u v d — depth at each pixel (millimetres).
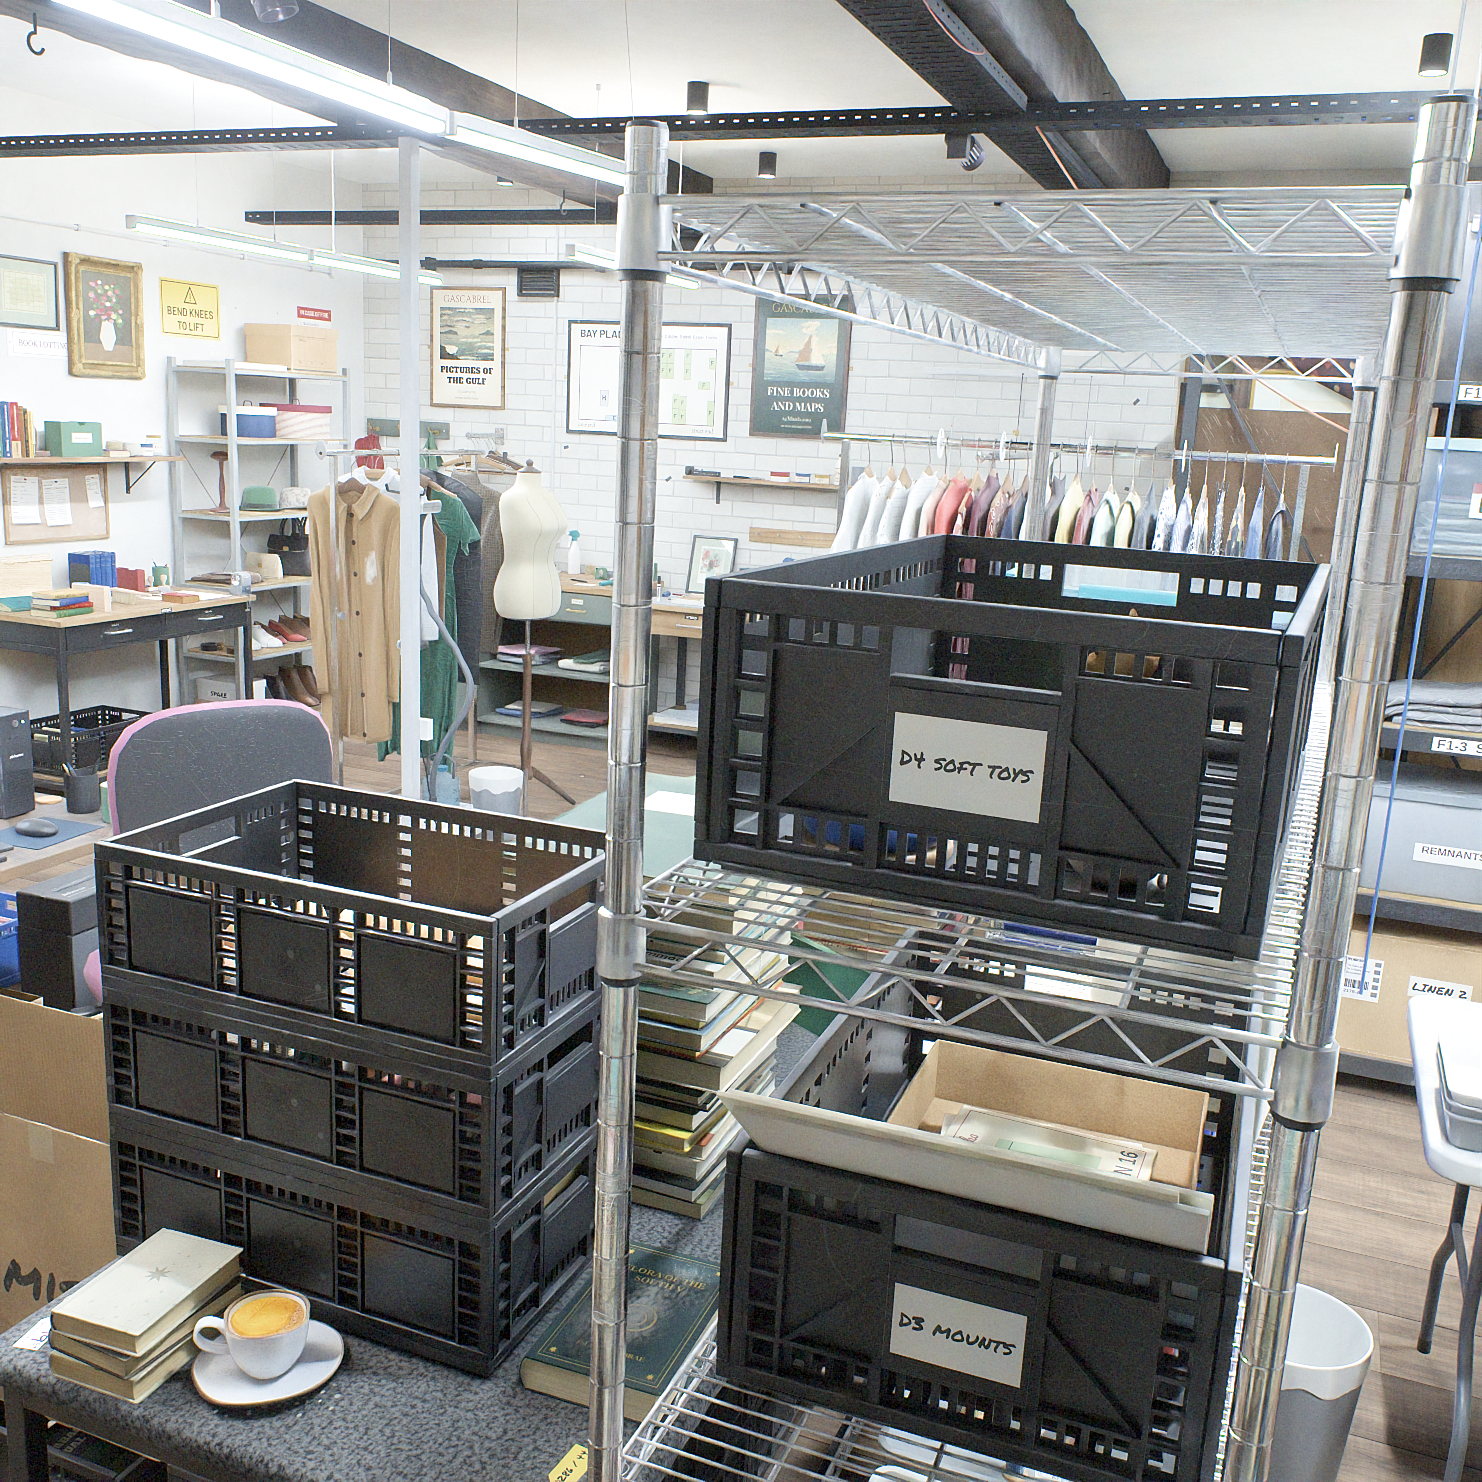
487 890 1901
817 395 7608
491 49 5096
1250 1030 1398
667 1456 1521
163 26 2299
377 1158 1607
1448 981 4027
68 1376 1578
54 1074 2131
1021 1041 841
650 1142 1947
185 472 7402
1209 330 1609
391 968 1548
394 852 1946
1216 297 1238
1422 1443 2701
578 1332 1634
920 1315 1086
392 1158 1599
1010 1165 966
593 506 8241
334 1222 1649
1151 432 7024
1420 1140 3892
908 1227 1218
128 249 6872
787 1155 1112
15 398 6393
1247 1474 838
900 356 7414
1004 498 4249
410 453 5118
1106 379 7042
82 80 5953
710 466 7924
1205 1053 1543
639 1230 1924
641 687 895
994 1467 1090
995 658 1486
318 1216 1656
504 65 5325
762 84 5422
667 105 5873
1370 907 4024
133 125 6804
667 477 8033
